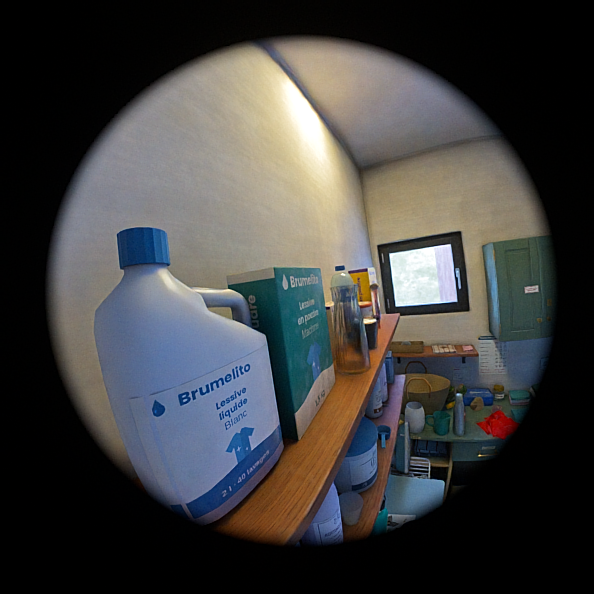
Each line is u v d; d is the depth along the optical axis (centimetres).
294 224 69.4
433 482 91.1
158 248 19.0
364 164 170.4
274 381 30.9
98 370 22.8
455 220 150.1
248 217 50.2
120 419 15.5
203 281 38.0
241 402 21.9
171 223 33.5
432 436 121.8
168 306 17.4
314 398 36.4
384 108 107.3
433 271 662.9
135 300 15.9
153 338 16.0
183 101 35.9
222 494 18.3
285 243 63.4
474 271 147.5
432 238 163.7
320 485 22.1
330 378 44.6
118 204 26.5
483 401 136.7
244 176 50.3
